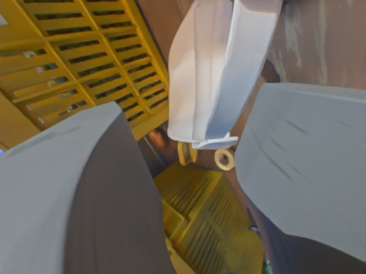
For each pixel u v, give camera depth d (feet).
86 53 0.637
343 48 0.390
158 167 2.279
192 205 1.083
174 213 1.038
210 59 0.666
